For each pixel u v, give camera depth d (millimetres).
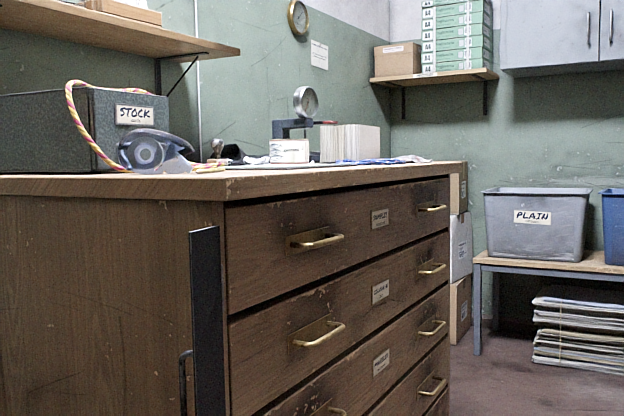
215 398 687
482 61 2678
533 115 2813
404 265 1286
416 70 2845
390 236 1207
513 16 2521
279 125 1665
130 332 786
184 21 1714
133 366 789
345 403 1036
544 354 2464
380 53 2885
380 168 1076
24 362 912
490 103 2908
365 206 1089
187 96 1734
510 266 2490
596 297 2514
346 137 1463
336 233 939
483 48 2695
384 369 1197
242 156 1724
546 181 2810
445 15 2745
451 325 2733
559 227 2412
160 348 760
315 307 927
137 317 777
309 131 2391
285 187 784
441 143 3050
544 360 2456
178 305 738
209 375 673
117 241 783
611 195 2302
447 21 2743
